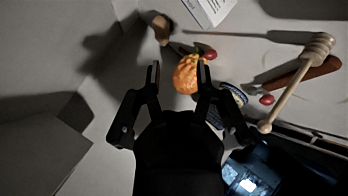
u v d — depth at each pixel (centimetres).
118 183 50.0
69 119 44.7
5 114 22.1
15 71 18.5
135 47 46.6
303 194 616.4
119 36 43.2
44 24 17.6
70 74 32.6
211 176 10.0
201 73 16.8
